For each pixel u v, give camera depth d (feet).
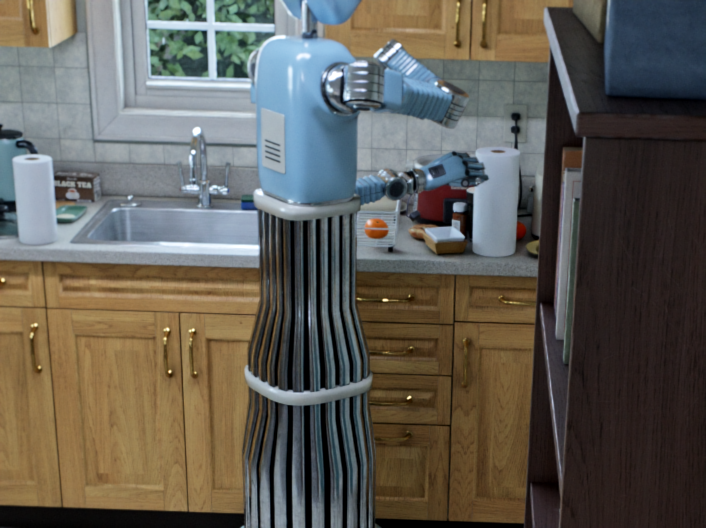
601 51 5.858
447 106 12.022
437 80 12.316
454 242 13.813
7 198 14.834
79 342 14.230
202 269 13.883
